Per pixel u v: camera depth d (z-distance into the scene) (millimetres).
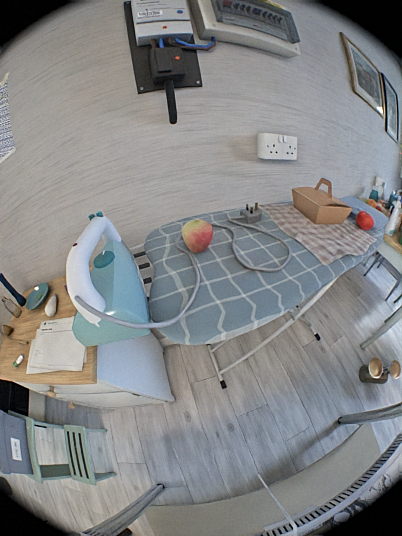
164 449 550
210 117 338
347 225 366
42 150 251
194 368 923
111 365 347
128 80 214
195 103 303
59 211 382
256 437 550
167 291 284
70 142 276
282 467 361
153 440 592
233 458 477
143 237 533
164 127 334
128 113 281
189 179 451
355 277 1172
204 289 276
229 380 837
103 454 479
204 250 353
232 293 262
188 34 116
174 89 264
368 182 609
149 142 351
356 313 923
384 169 555
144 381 503
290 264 288
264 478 334
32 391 612
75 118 238
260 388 764
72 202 383
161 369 781
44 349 282
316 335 894
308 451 384
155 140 352
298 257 299
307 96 290
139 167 389
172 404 763
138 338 630
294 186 545
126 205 448
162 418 699
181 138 365
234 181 487
